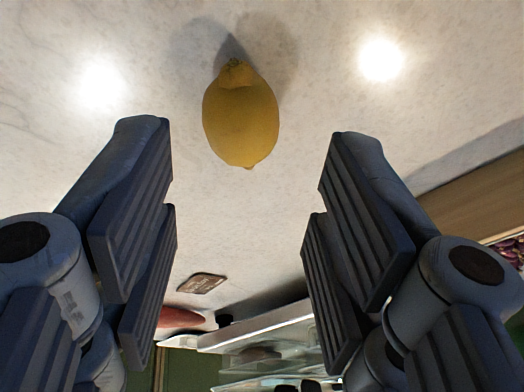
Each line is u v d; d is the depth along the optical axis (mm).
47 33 168
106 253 53
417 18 181
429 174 307
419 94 226
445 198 317
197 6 164
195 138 239
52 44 172
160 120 84
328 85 212
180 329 678
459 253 52
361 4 171
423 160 288
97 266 55
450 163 296
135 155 68
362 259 66
